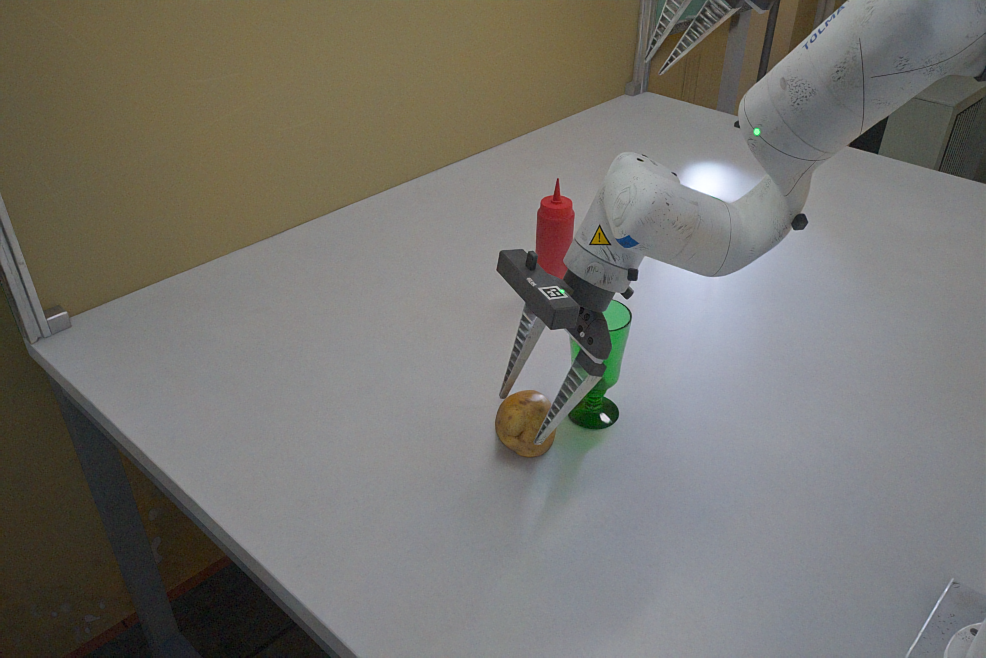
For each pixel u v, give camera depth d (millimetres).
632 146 1778
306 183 1442
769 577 839
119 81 1138
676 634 783
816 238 1439
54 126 1099
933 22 551
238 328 1199
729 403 1066
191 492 930
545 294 828
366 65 1437
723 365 1134
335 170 1478
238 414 1042
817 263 1367
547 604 810
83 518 1663
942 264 1367
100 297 1243
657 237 756
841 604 813
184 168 1261
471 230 1454
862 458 984
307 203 1461
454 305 1254
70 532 1655
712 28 918
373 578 834
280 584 831
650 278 1323
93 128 1137
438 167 1671
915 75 573
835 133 625
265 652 1781
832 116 613
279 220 1431
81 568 1709
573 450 992
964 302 1271
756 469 967
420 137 1601
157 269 1295
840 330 1206
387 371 1117
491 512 909
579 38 1840
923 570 848
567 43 1817
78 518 1655
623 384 1097
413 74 1524
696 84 2670
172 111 1211
